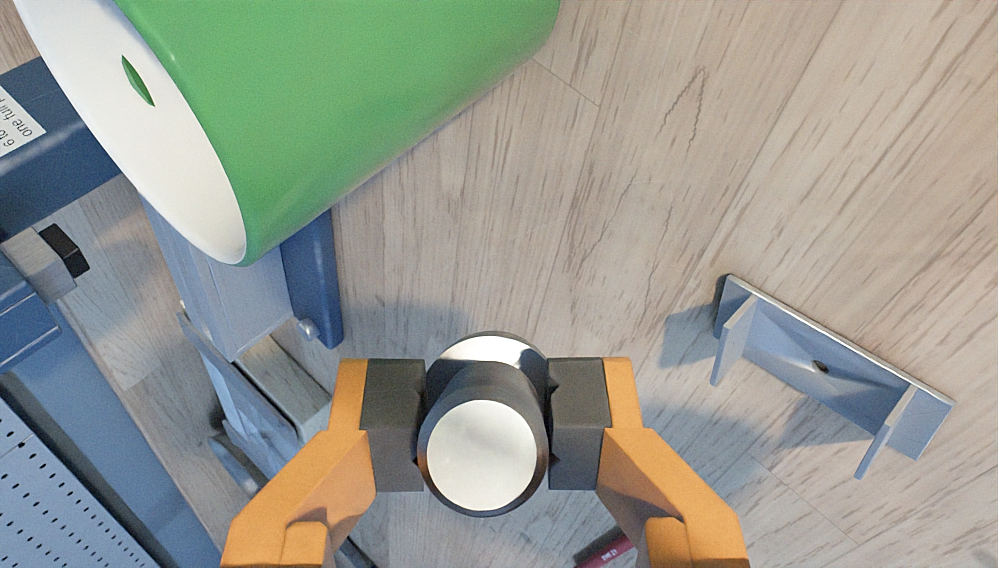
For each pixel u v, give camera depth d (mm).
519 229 280
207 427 944
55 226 339
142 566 1039
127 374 759
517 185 265
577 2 200
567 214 255
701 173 205
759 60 174
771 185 192
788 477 257
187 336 639
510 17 185
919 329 187
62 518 823
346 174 171
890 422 188
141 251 666
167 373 809
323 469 126
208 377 875
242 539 116
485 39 182
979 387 185
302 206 166
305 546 115
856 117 166
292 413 582
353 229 381
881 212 175
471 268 322
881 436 191
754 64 175
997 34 138
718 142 195
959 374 186
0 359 324
